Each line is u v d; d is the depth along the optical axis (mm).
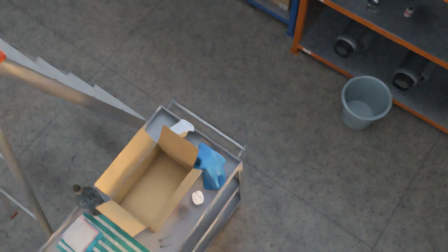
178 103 2139
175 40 3206
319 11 3247
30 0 3378
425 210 2707
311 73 3068
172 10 3301
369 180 2784
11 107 3062
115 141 2943
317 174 2810
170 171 2028
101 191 2013
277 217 2723
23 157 2928
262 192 2781
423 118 2818
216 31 3221
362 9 2456
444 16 2418
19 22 3310
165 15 3287
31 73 1674
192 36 3213
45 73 1834
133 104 3035
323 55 2978
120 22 3279
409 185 2764
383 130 2899
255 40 3181
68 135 2971
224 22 3246
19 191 2847
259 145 2894
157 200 1983
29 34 3269
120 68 3140
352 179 2790
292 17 3007
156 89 3070
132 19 3285
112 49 3199
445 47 2350
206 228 2250
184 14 3284
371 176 2793
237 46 3169
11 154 1859
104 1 3352
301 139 2898
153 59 3157
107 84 3098
